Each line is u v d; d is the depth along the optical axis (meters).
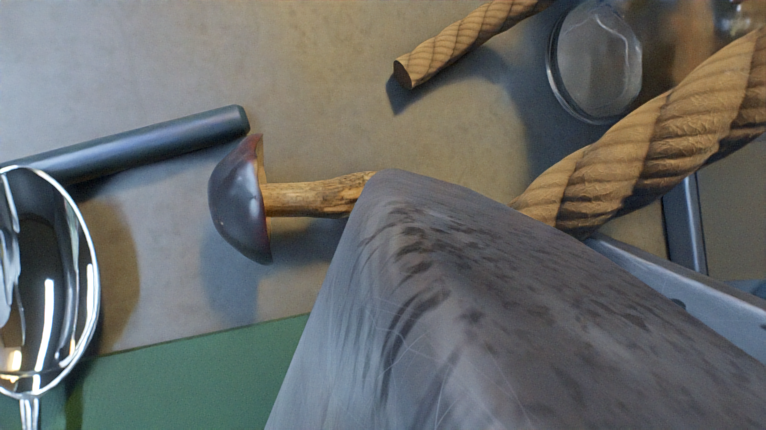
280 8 0.133
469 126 0.155
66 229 0.107
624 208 0.055
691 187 0.176
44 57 0.113
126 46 0.120
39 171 0.101
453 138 0.153
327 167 0.138
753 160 0.187
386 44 0.145
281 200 0.111
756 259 0.188
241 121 0.121
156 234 0.122
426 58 0.137
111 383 0.116
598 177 0.054
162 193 0.123
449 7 0.153
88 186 0.117
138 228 0.121
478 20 0.140
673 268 0.055
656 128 0.052
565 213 0.056
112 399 0.116
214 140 0.120
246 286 0.130
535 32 0.165
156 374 0.119
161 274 0.123
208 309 0.127
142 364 0.118
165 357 0.120
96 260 0.107
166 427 0.120
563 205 0.056
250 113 0.130
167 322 0.123
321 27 0.138
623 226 0.180
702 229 0.177
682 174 0.051
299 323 0.132
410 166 0.148
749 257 0.187
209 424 0.124
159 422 0.119
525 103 0.163
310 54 0.136
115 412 0.116
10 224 0.103
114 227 0.119
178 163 0.124
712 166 0.179
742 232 0.185
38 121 0.113
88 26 0.117
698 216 0.177
